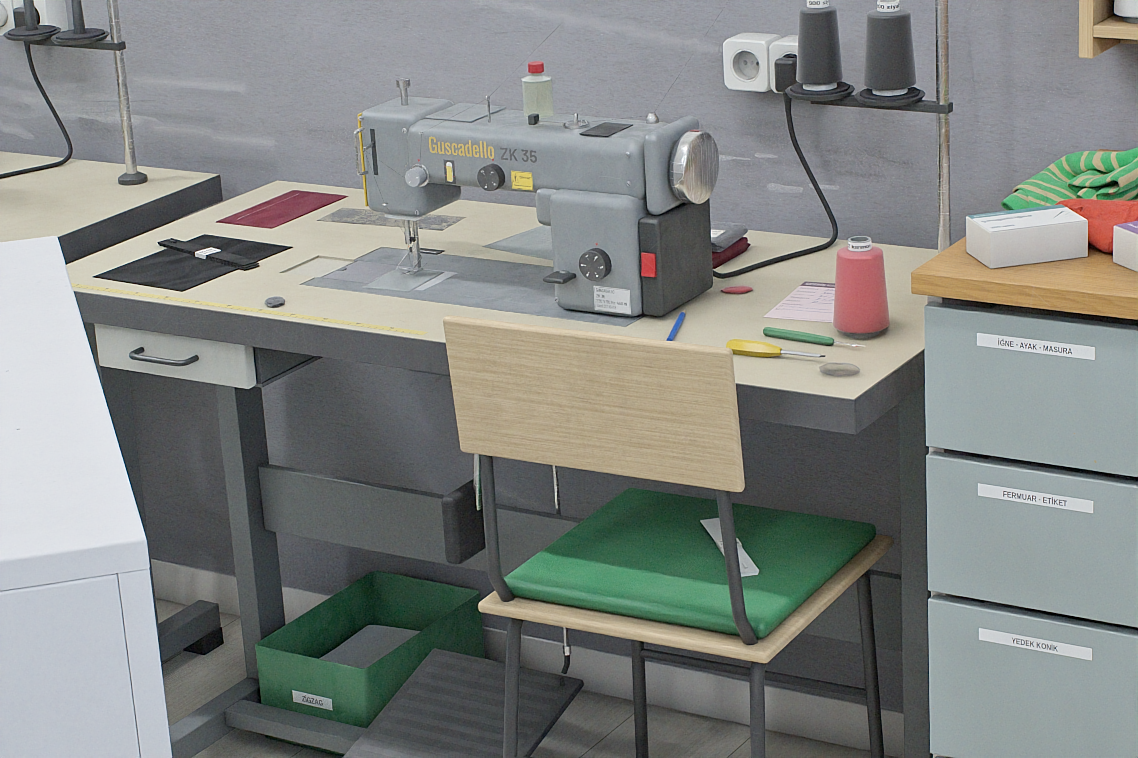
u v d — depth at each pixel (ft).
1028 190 9.663
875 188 11.080
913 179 10.971
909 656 10.546
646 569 10.141
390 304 10.546
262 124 12.745
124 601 6.823
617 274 10.115
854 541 10.302
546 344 9.395
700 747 12.122
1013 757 9.429
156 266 11.263
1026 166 10.681
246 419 12.146
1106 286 8.697
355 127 12.448
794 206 11.315
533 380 9.494
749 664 12.211
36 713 6.851
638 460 9.410
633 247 10.060
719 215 11.530
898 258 10.745
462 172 10.416
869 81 10.352
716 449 9.217
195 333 10.699
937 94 10.297
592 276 10.122
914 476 10.270
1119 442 8.815
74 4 12.544
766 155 11.309
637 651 11.192
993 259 8.949
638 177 10.008
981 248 9.016
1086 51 10.041
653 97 11.520
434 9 11.993
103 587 6.792
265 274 11.063
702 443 9.237
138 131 13.187
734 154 11.392
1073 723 9.252
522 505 12.632
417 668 12.041
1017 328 8.883
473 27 11.910
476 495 10.473
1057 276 8.835
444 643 12.530
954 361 9.051
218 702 12.348
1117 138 10.435
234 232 11.733
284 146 12.716
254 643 12.491
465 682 11.882
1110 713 9.161
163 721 6.955
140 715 6.933
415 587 12.972
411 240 10.814
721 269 10.743
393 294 10.676
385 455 12.993
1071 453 8.923
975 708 9.449
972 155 10.794
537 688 11.741
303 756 12.270
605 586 10.008
